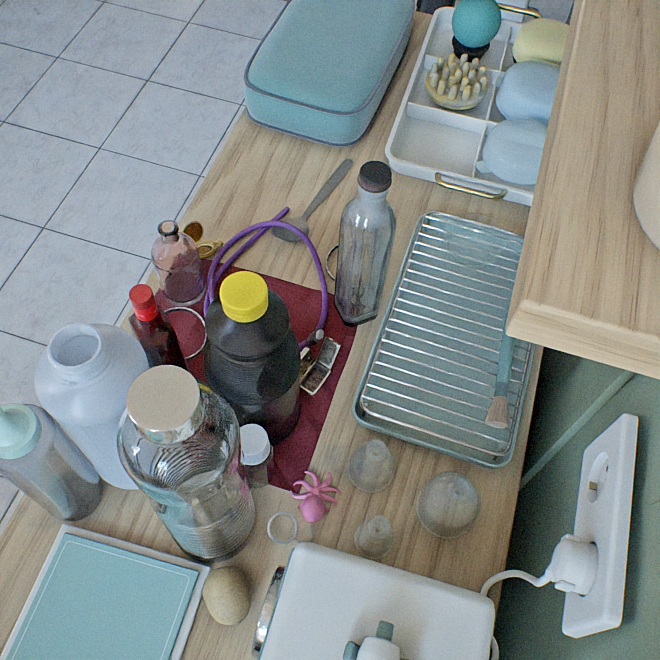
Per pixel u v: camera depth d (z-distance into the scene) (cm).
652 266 21.5
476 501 65.2
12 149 195.8
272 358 53.4
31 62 215.8
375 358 68.9
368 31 90.5
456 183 85.1
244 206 83.5
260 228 81.8
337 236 81.6
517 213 84.6
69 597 58.0
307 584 49.5
